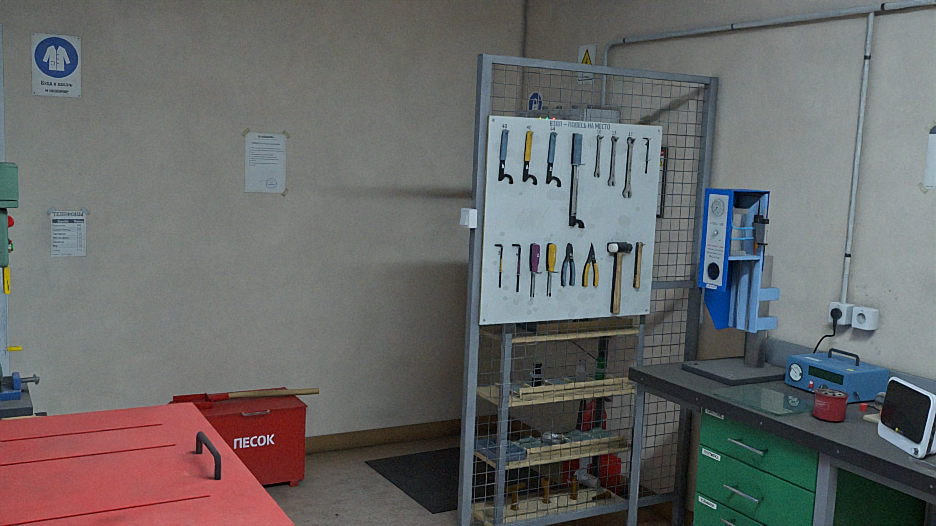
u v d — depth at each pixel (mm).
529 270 3490
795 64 3501
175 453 1661
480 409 5359
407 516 4093
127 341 4341
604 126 3571
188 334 4476
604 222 3633
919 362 3074
